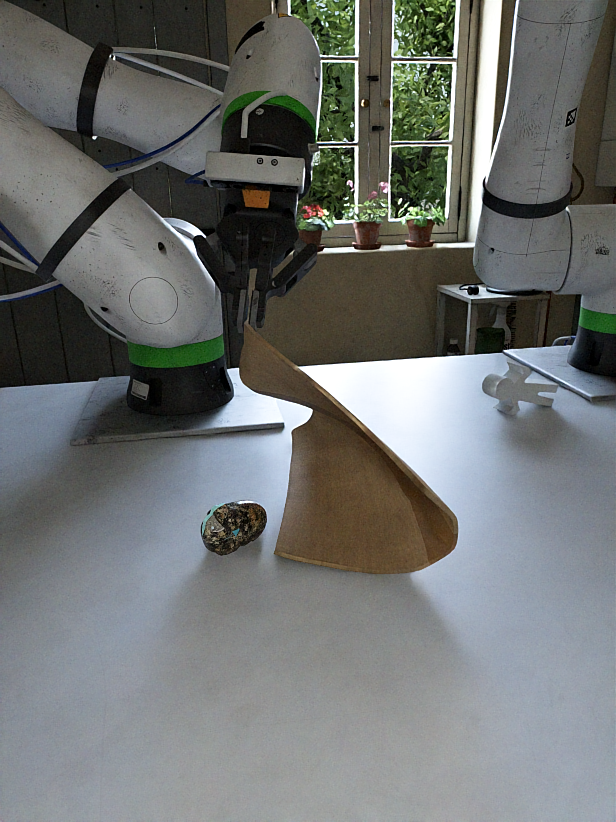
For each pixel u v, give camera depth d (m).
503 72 2.375
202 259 0.632
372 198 2.576
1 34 0.695
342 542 0.552
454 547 0.495
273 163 0.567
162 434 0.798
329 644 0.437
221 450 0.759
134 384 0.871
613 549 0.540
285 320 2.533
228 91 0.668
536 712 0.378
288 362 0.533
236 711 0.384
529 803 0.323
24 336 2.318
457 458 0.723
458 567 0.520
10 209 0.600
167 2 2.054
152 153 0.750
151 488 0.668
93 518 0.611
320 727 0.371
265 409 0.867
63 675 0.415
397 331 2.644
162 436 0.799
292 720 0.376
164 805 0.327
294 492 0.643
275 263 0.628
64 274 0.629
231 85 0.664
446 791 0.331
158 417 0.847
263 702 0.390
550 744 0.356
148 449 0.767
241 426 0.813
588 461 0.708
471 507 0.615
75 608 0.481
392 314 2.614
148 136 0.767
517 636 0.441
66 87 0.727
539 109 0.795
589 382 0.949
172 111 0.753
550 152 0.829
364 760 0.349
